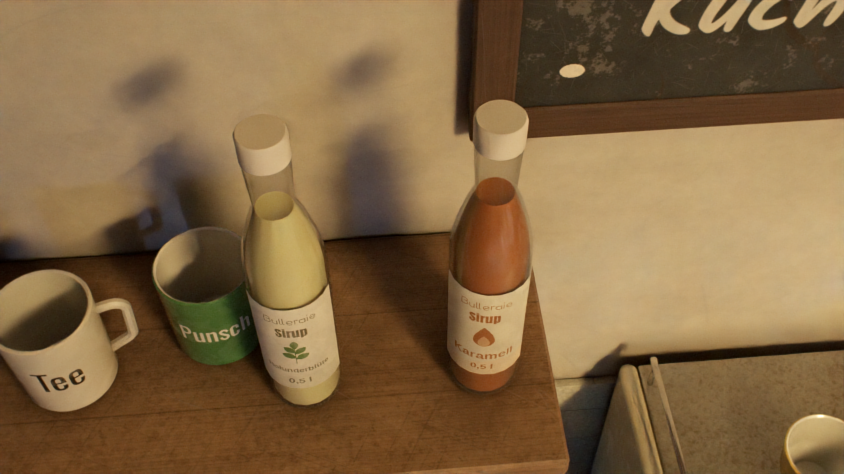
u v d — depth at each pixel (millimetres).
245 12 730
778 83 809
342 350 863
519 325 767
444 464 795
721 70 792
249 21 737
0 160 826
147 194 874
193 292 876
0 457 799
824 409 1090
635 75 788
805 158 914
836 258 1045
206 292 887
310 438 809
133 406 828
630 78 790
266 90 792
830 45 781
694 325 1124
